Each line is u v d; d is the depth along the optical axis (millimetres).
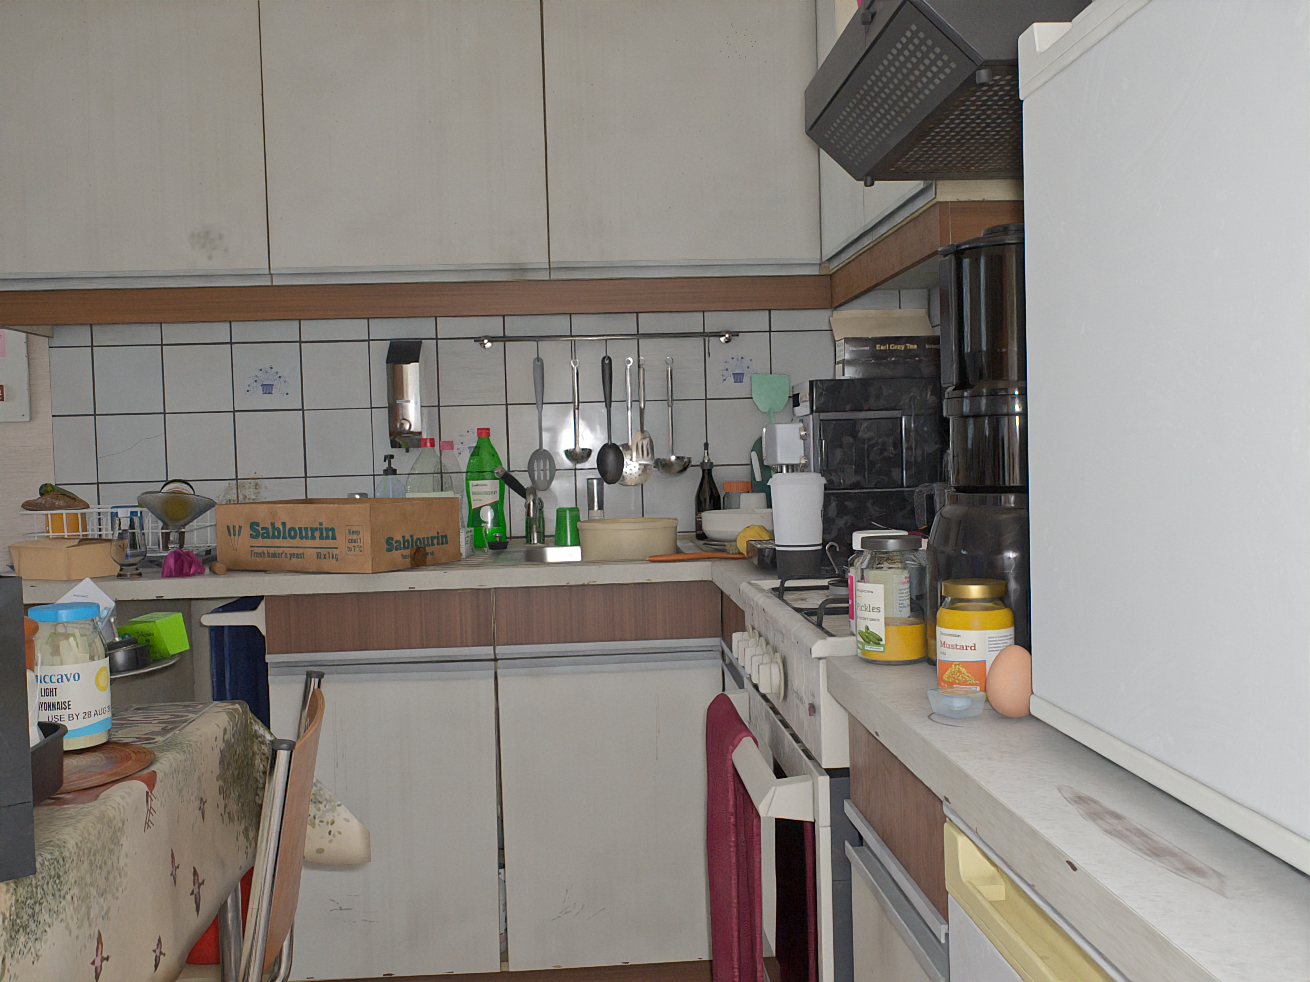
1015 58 1301
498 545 2839
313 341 2957
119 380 2930
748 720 1875
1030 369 920
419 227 2647
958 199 1921
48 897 1057
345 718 2416
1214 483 660
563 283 2694
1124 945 603
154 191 2609
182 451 2945
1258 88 606
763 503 2814
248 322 2944
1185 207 682
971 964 904
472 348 2980
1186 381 686
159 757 1393
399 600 2414
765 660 1627
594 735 2448
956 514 1175
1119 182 762
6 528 2926
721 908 1671
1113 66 766
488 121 2648
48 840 1098
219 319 2650
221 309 2650
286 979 1592
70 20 2586
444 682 2426
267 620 2400
